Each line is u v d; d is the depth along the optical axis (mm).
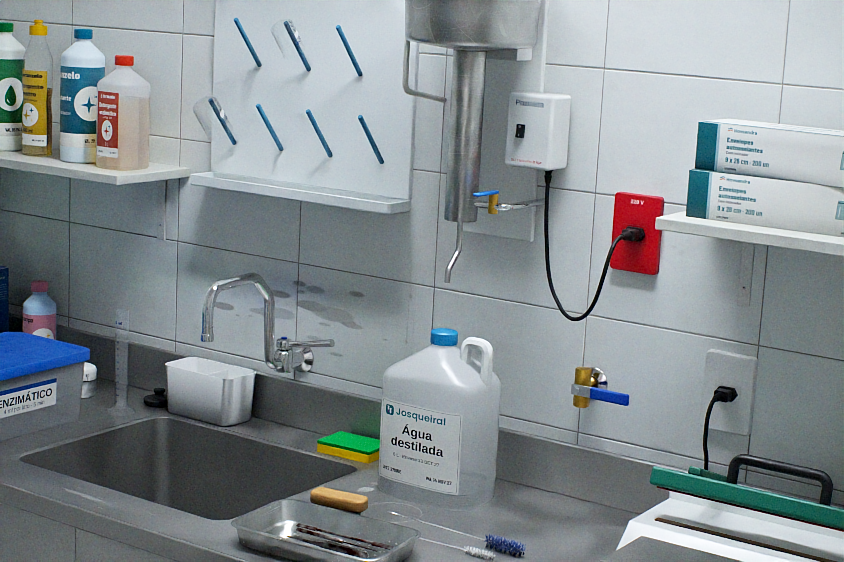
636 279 2532
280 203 2921
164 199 3076
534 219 2619
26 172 3292
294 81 2853
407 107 2723
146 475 2975
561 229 2596
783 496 2194
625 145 2512
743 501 2220
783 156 2218
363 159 2789
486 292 2694
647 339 2534
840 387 2363
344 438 2828
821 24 2307
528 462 2675
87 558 2491
